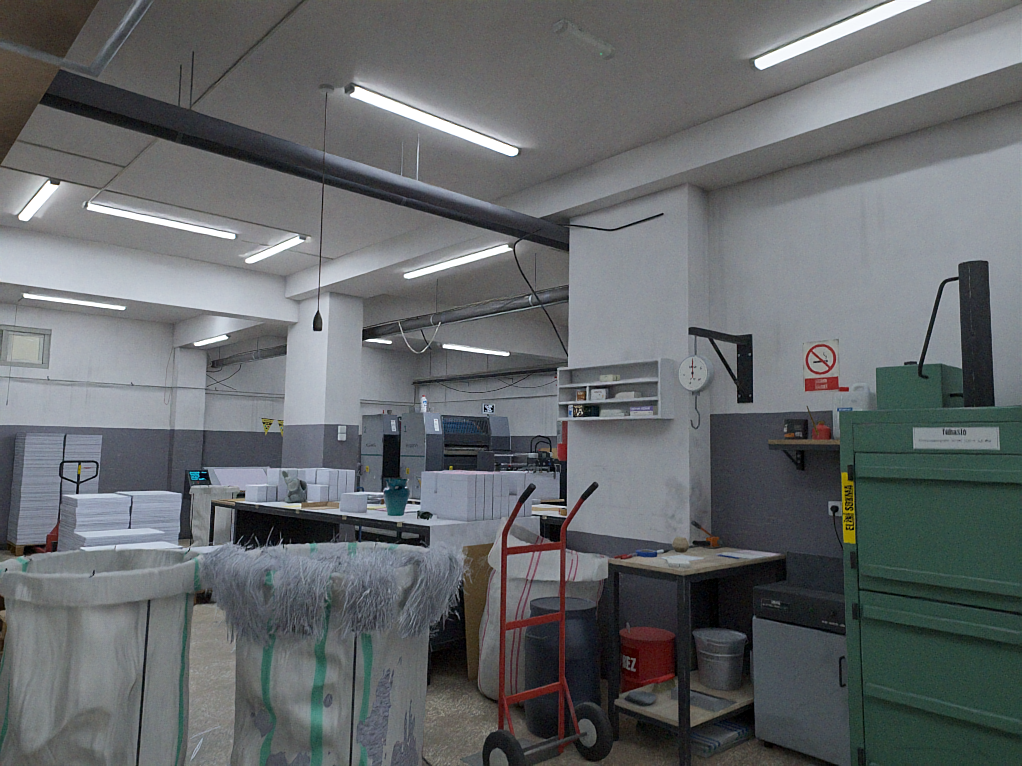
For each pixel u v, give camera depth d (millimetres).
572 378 5060
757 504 4222
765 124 3946
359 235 6597
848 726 3334
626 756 3507
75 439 9958
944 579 2908
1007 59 3139
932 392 3315
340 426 7740
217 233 6506
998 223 3448
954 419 2954
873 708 3094
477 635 4689
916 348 3663
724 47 3461
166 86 3936
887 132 3769
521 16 3238
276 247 6954
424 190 4385
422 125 4335
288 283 8148
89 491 10032
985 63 3198
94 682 2721
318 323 3761
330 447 7693
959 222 3567
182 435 11389
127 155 4884
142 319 11265
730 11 3183
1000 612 2794
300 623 2780
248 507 6141
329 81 3840
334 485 6475
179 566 2989
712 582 4343
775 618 3639
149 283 7266
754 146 3984
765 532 4174
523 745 3596
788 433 3916
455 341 9752
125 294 7117
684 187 4498
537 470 10182
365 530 10761
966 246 3537
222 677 4606
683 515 4324
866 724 3110
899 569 3030
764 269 4302
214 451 11892
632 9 3176
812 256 4094
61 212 6121
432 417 10477
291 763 2853
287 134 4498
